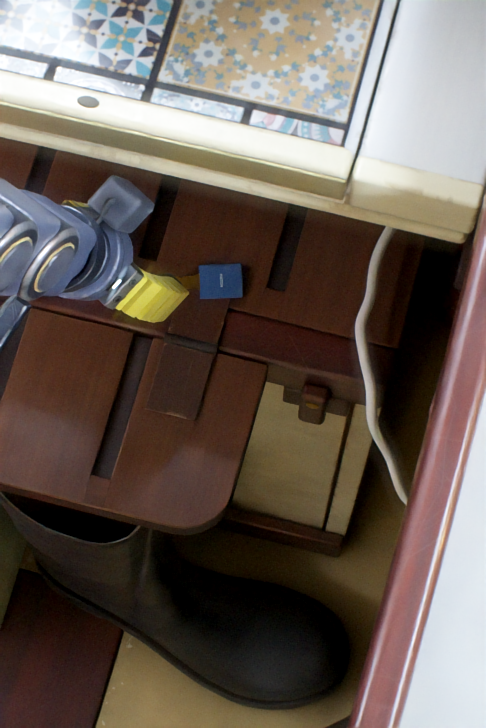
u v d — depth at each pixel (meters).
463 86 0.964
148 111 0.950
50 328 1.246
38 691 1.731
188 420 1.225
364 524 1.763
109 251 1.016
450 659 0.847
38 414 1.230
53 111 0.956
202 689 1.725
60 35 0.981
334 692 1.720
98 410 1.229
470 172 0.950
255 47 0.975
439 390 0.853
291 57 0.972
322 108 0.963
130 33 0.980
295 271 1.252
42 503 1.641
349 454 1.449
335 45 0.973
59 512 1.698
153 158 0.980
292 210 1.268
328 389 1.256
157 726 1.717
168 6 0.983
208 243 1.260
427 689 0.844
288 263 1.258
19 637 1.746
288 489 1.610
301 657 1.675
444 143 0.955
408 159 0.954
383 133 0.958
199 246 1.259
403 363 1.804
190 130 0.946
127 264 1.031
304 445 1.462
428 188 0.933
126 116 0.950
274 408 1.387
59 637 1.744
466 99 0.962
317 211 1.263
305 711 1.716
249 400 1.227
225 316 1.242
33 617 1.750
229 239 1.260
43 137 1.016
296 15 0.979
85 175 1.277
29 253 0.883
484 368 0.850
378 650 0.817
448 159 0.953
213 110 0.965
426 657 0.848
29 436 1.226
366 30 0.975
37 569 1.763
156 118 0.949
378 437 1.230
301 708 1.717
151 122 0.948
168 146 0.955
